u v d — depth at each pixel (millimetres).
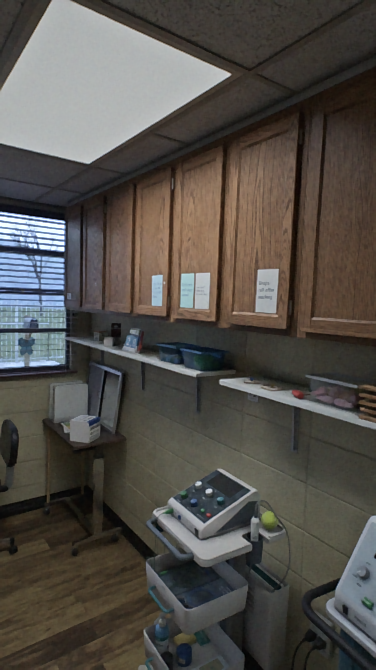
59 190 2835
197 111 1566
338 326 1256
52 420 3360
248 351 2045
